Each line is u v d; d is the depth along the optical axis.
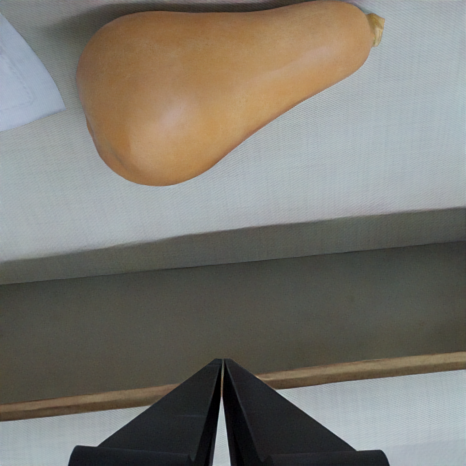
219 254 0.663
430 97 0.540
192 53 0.440
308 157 0.579
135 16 0.451
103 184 0.588
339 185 0.605
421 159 0.588
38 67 0.497
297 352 0.672
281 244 0.658
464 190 0.619
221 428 0.507
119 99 0.436
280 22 0.456
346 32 0.458
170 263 0.669
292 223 0.638
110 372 0.674
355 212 0.632
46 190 0.589
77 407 0.526
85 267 0.666
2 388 0.674
